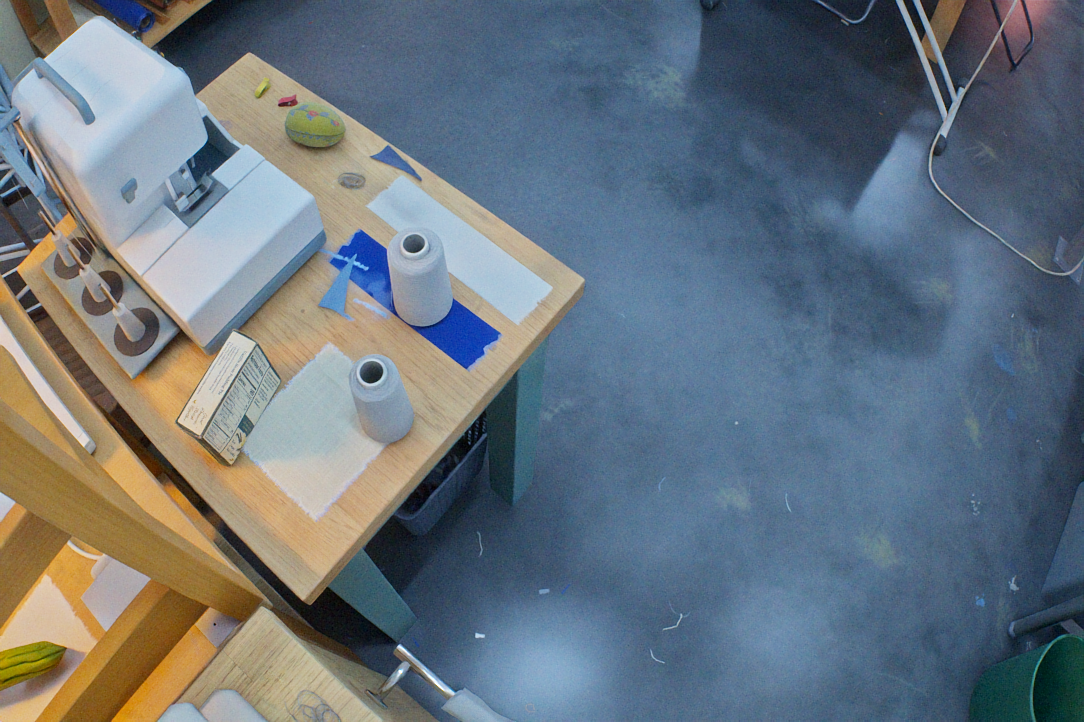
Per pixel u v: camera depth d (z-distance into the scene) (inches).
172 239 31.11
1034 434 62.20
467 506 60.01
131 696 22.84
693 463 61.48
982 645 54.21
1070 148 78.78
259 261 31.43
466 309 33.83
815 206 72.17
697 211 71.54
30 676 23.58
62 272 33.66
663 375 64.62
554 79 78.37
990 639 54.37
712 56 80.51
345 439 31.33
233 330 29.43
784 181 73.33
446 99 77.09
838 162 74.67
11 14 71.16
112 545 16.17
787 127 76.40
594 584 57.54
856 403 63.62
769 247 70.03
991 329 66.86
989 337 66.49
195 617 23.90
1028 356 65.68
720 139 75.35
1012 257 70.60
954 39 85.55
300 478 30.63
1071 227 73.00
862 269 69.27
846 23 84.19
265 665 23.16
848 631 55.55
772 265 69.22
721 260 69.34
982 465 61.06
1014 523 58.65
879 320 67.02
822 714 52.85
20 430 12.06
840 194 72.91
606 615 56.55
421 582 57.53
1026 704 42.86
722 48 81.16
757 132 75.93
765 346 65.80
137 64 26.02
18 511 14.12
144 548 17.50
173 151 28.12
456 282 34.40
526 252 35.06
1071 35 90.57
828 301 67.75
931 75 73.74
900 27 85.32
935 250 70.50
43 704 24.01
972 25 87.63
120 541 16.39
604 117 76.21
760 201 72.21
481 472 61.14
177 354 32.90
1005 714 45.74
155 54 26.46
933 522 59.05
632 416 63.12
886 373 64.81
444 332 33.37
